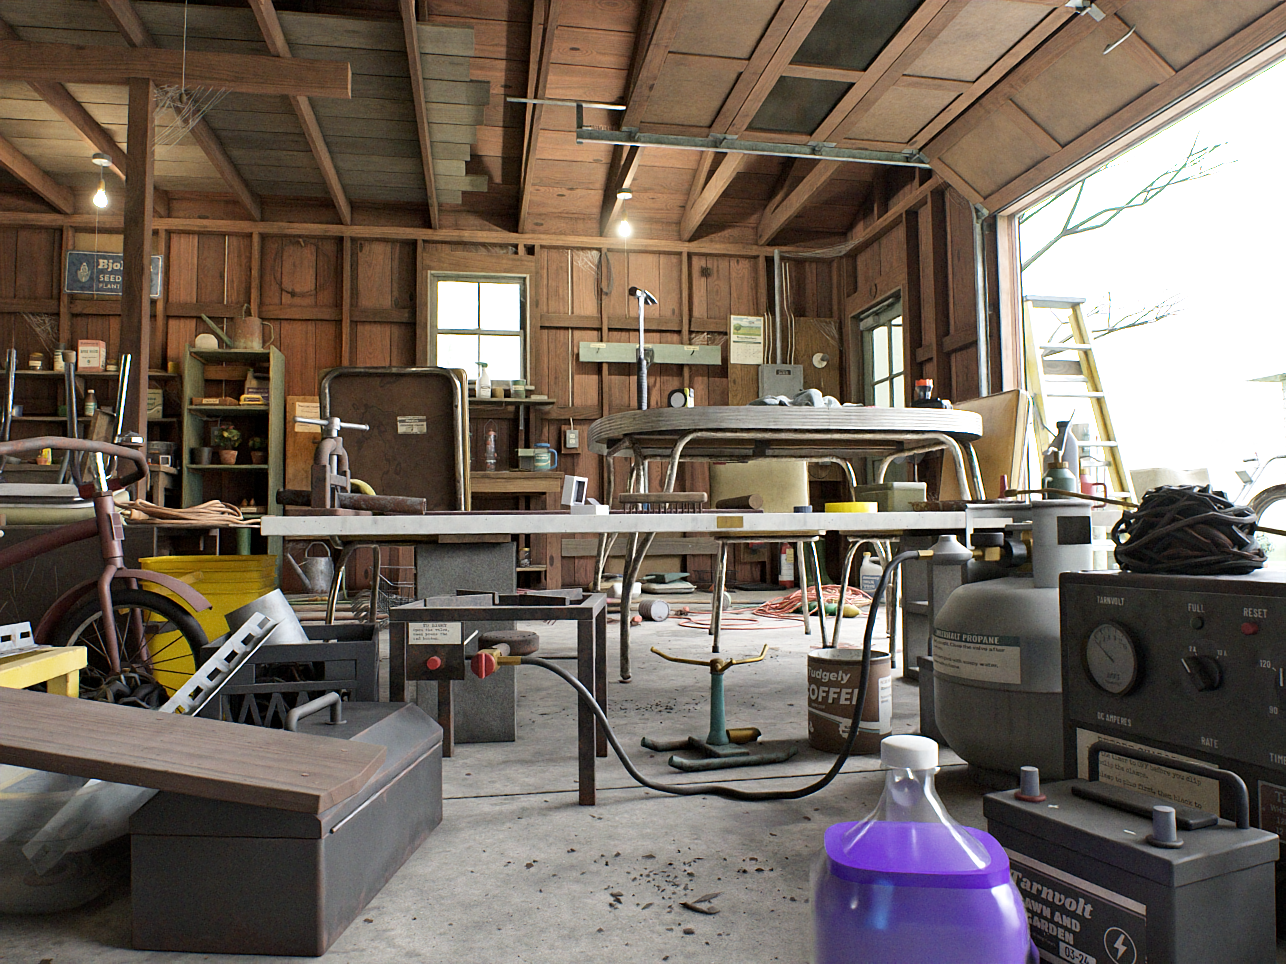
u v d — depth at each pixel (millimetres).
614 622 4087
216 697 1287
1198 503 1011
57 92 4358
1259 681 862
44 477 5181
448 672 1340
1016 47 3658
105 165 4987
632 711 2037
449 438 2359
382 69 4355
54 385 5838
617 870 1068
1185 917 664
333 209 6215
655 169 6129
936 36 3578
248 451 6046
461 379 2338
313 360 6157
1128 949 692
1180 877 661
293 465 5989
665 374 6617
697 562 6589
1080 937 735
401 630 1349
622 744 1717
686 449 3108
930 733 1727
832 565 6782
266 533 1650
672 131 4431
